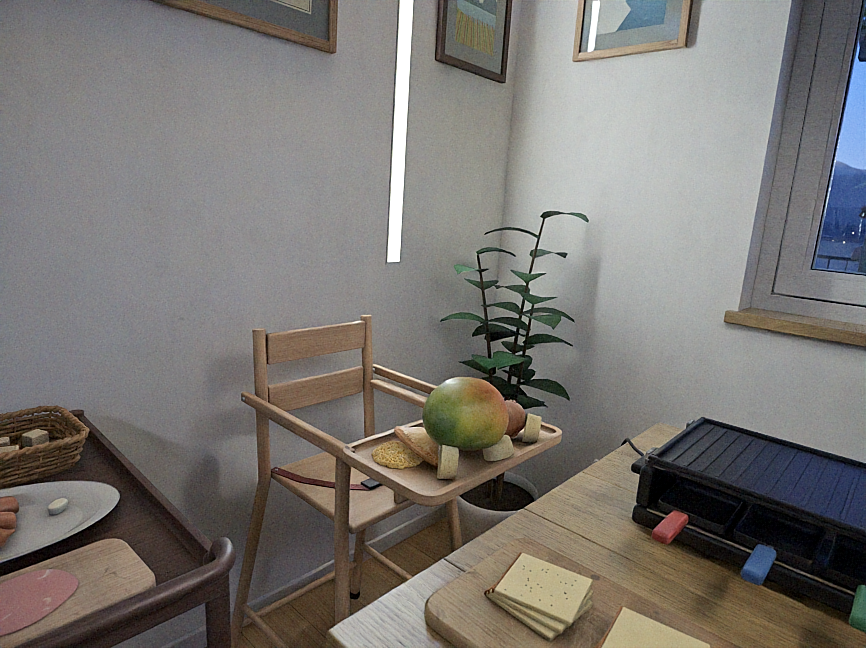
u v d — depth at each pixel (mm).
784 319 1445
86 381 1118
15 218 979
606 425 1857
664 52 1593
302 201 1412
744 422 1559
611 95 1716
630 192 1711
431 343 1893
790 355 1462
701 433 864
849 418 1386
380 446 960
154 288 1183
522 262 2014
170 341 1231
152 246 1164
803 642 581
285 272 1416
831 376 1403
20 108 953
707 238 1572
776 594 656
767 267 1589
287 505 1566
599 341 1840
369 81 1493
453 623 556
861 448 1375
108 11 1021
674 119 1596
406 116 1608
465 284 1967
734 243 1525
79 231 1058
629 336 1766
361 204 1555
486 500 1855
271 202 1349
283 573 1603
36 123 974
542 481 2062
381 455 926
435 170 1745
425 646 547
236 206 1284
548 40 1841
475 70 1759
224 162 1243
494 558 666
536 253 1810
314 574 1681
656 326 1703
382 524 1886
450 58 1667
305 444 1572
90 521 741
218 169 1236
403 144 1620
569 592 587
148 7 1069
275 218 1365
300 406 1277
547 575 613
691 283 1617
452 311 1943
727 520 738
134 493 858
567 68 1806
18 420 982
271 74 1284
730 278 1543
